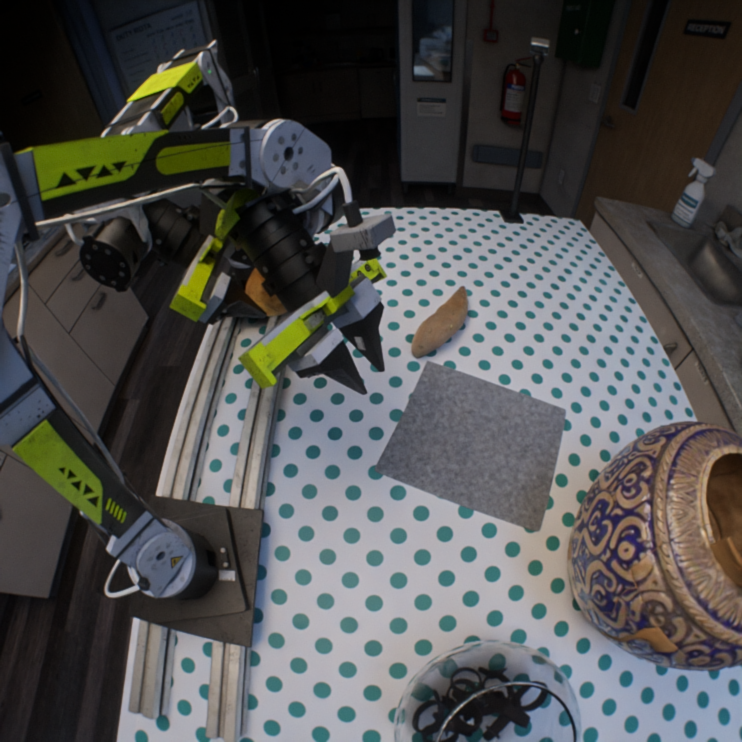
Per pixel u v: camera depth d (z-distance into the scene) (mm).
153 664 294
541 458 489
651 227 783
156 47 1550
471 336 646
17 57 1207
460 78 1865
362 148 3525
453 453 504
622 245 820
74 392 1235
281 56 3902
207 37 1568
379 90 3995
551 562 396
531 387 571
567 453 492
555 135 2045
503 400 556
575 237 856
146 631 320
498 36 1564
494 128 2136
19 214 97
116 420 1535
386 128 4059
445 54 1727
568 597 361
